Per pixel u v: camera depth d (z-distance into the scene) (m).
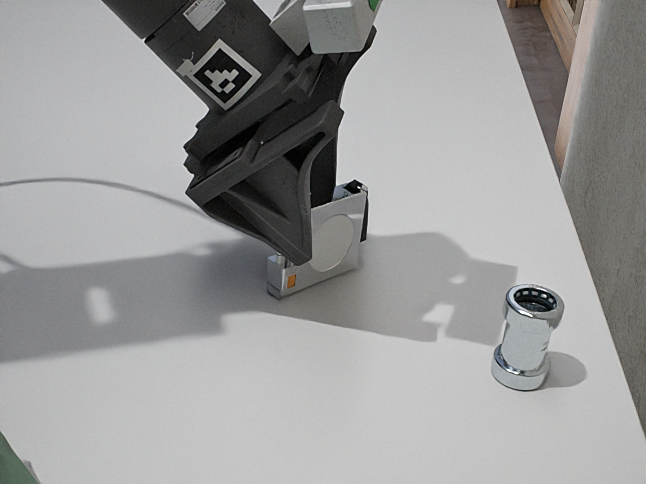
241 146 0.500
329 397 0.496
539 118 1.717
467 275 0.605
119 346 0.521
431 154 0.756
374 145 0.763
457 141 0.780
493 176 0.729
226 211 0.521
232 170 0.484
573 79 1.498
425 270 0.607
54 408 0.474
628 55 1.162
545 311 0.508
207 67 0.474
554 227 0.666
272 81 0.469
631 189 1.100
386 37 0.993
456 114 0.828
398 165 0.735
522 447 0.472
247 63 0.475
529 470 0.458
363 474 0.449
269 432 0.470
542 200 0.700
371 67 0.914
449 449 0.468
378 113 0.819
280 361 0.519
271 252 0.614
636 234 1.065
